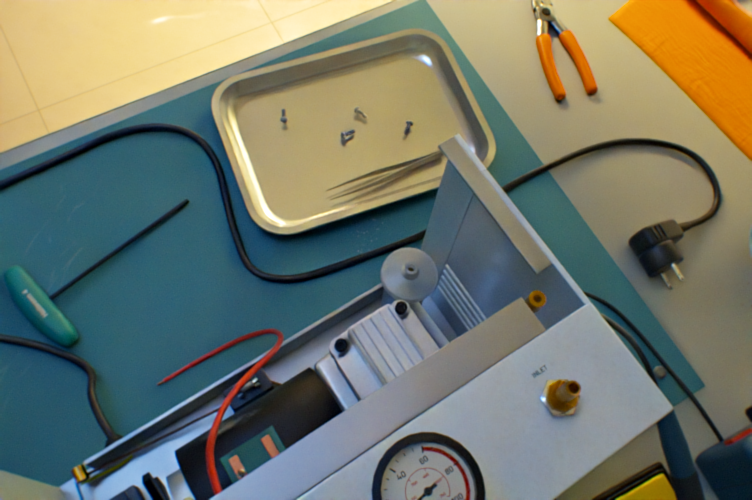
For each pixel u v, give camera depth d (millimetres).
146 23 1863
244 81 730
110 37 1836
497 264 493
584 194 740
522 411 389
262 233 686
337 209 701
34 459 592
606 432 388
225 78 756
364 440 376
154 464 584
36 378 617
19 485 485
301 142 727
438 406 386
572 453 383
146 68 1810
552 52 807
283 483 365
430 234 576
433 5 818
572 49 798
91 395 586
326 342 634
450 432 381
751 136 785
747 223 744
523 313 411
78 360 617
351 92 755
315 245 686
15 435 598
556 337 407
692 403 665
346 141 732
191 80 751
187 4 1897
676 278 713
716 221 742
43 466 591
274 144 723
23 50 1799
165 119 724
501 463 377
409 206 711
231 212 685
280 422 507
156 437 592
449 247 555
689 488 525
